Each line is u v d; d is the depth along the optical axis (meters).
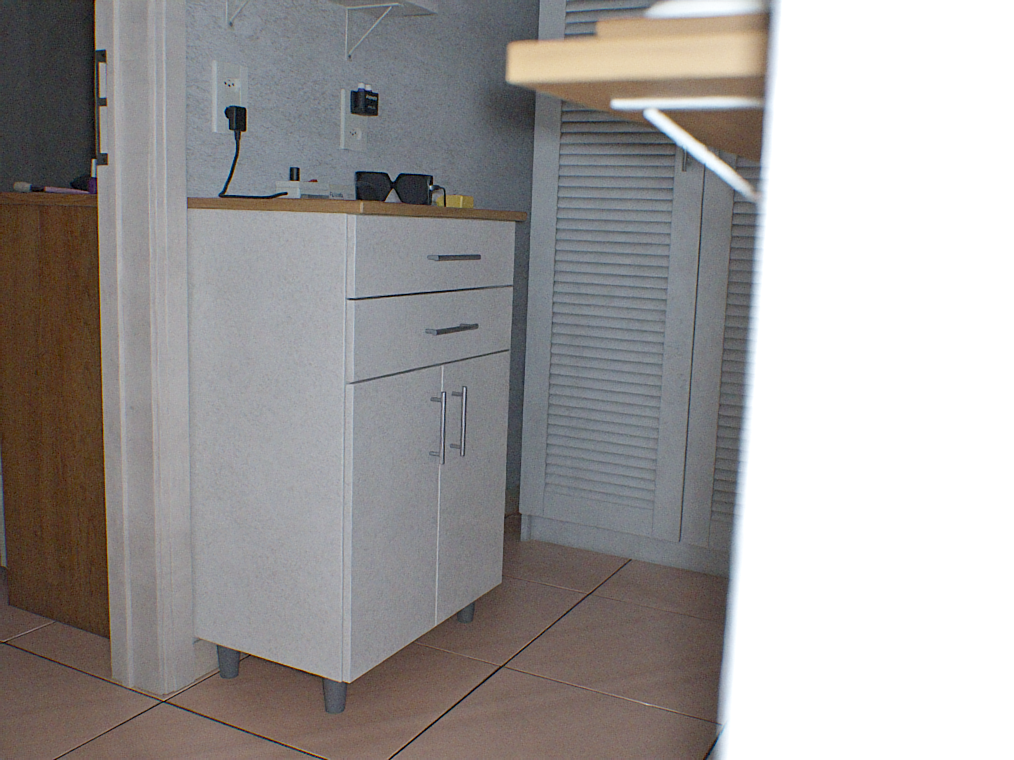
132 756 1.478
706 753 1.558
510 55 0.519
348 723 1.608
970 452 0.236
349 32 1.942
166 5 1.512
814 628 0.259
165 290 1.580
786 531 0.260
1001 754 0.231
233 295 1.588
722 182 2.203
